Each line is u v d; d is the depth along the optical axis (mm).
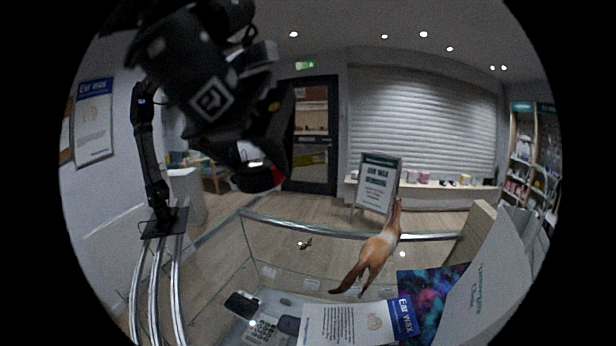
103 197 360
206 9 60
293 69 2362
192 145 151
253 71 2116
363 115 2216
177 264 229
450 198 1768
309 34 1556
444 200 1810
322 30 1452
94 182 278
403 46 1539
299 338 141
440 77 1662
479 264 102
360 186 1839
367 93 2123
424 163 2074
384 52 1721
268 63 144
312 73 2298
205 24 77
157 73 59
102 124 330
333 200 2602
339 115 2362
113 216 434
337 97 2278
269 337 359
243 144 3027
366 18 1100
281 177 187
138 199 722
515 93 732
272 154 147
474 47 758
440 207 1888
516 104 711
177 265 226
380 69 1966
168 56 55
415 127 2008
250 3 96
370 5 863
